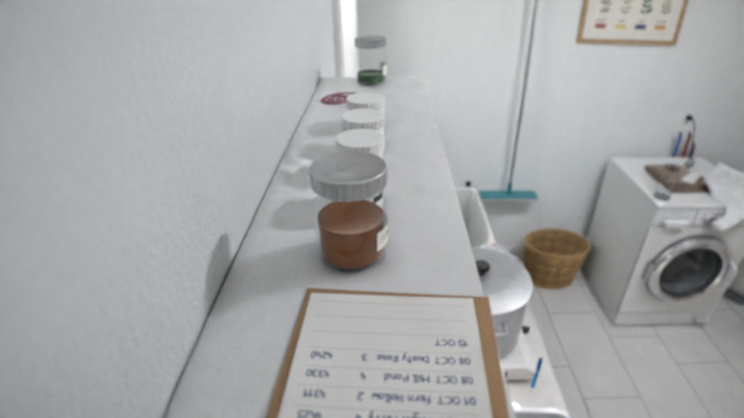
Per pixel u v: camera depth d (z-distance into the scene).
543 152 2.630
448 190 0.541
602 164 2.654
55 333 0.191
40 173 0.183
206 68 0.366
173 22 0.304
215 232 0.389
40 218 0.183
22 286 0.173
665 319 2.450
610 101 2.445
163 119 0.294
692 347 2.330
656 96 2.416
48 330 0.187
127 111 0.251
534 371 1.145
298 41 0.756
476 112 2.517
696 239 2.116
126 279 0.250
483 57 2.353
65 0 0.195
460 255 0.429
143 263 0.269
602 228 2.633
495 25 2.263
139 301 0.263
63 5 0.194
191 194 0.340
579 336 2.445
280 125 0.633
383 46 0.914
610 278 2.526
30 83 0.176
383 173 0.375
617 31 2.231
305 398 0.290
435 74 2.413
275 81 0.601
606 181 2.581
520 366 1.137
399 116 0.773
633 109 2.463
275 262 0.427
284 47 0.652
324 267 0.419
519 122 2.463
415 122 0.746
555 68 2.364
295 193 0.544
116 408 0.235
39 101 0.182
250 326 0.354
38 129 0.182
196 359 0.325
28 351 0.175
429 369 0.308
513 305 1.041
